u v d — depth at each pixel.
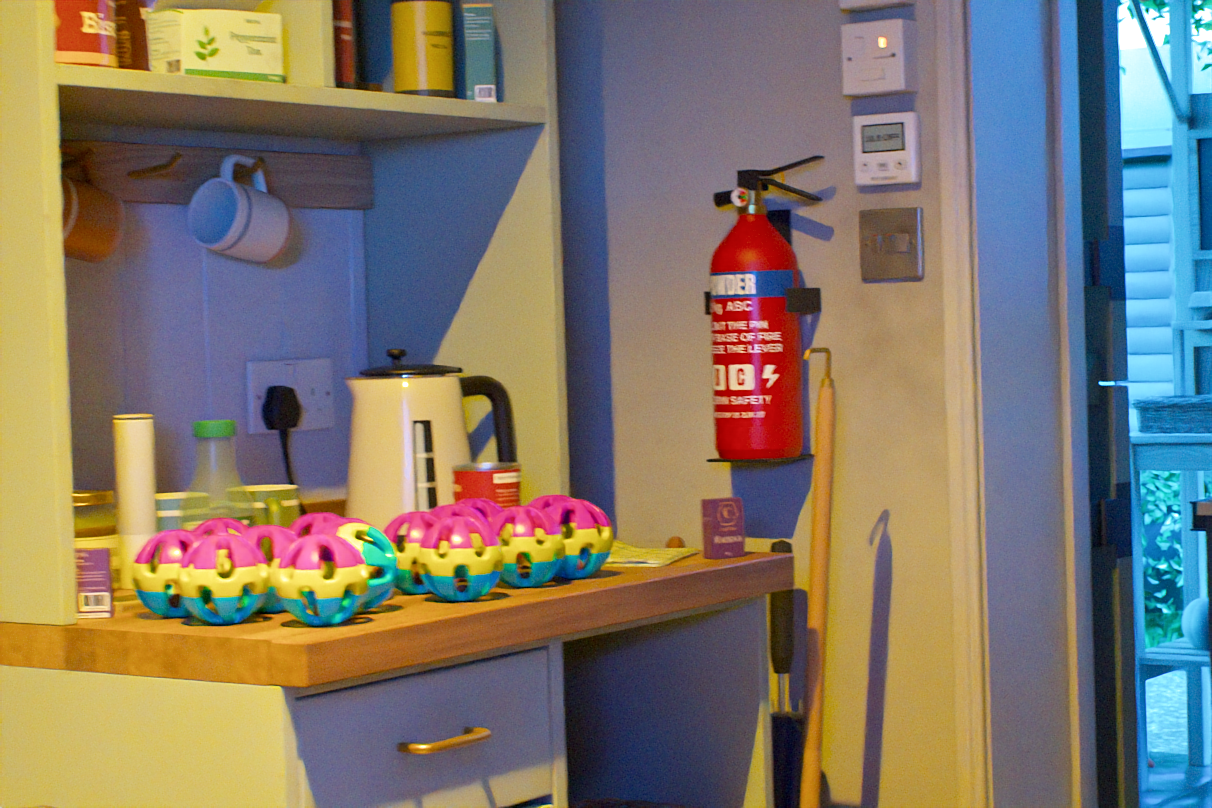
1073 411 3.157
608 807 2.838
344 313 3.043
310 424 2.978
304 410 2.969
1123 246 3.304
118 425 2.600
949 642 3.012
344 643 2.153
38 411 2.291
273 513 2.697
